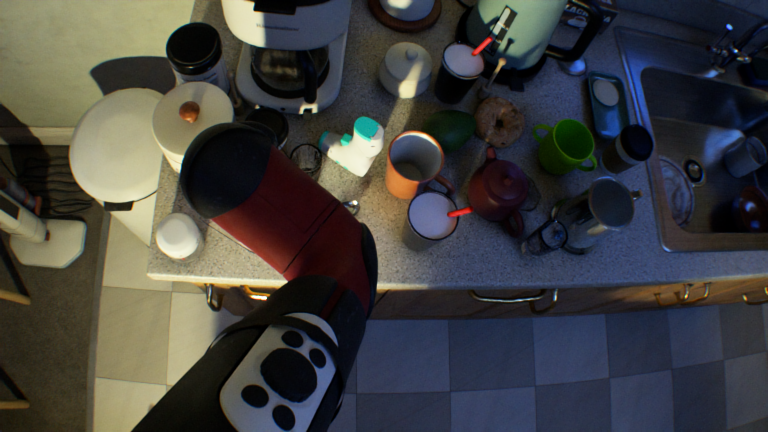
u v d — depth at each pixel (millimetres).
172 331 1516
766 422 1663
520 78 861
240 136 415
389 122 840
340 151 750
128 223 1225
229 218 417
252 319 300
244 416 222
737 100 1075
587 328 1710
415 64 795
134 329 1497
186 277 711
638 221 847
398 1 855
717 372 1715
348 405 1520
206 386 234
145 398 1428
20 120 1489
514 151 856
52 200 1584
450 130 774
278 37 623
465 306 1255
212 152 402
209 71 714
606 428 1591
